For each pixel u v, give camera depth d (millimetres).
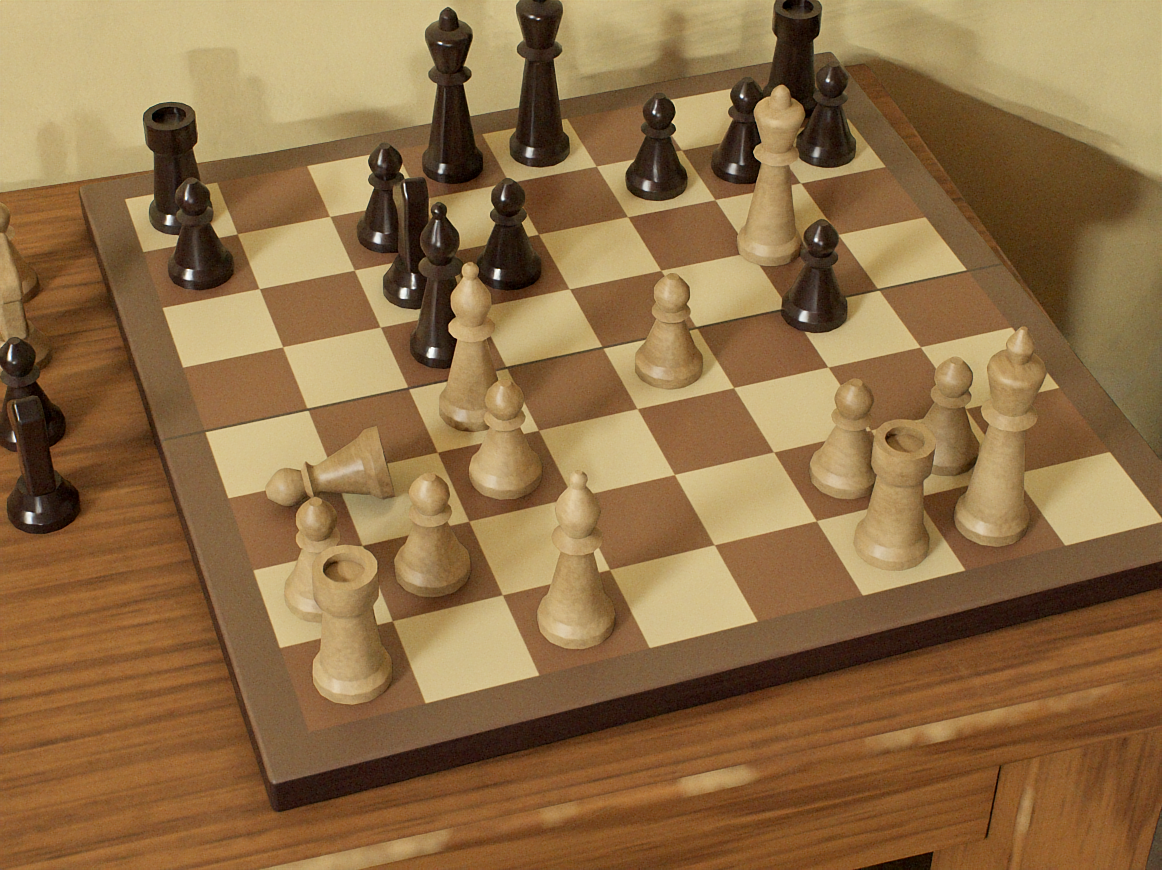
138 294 802
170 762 660
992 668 692
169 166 814
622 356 779
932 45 963
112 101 871
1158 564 709
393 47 890
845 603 692
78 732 668
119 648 694
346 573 642
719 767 661
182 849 637
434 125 847
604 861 724
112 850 636
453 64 827
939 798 753
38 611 705
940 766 683
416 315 795
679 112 893
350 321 792
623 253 823
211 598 692
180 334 786
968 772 748
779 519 719
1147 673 691
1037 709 682
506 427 713
